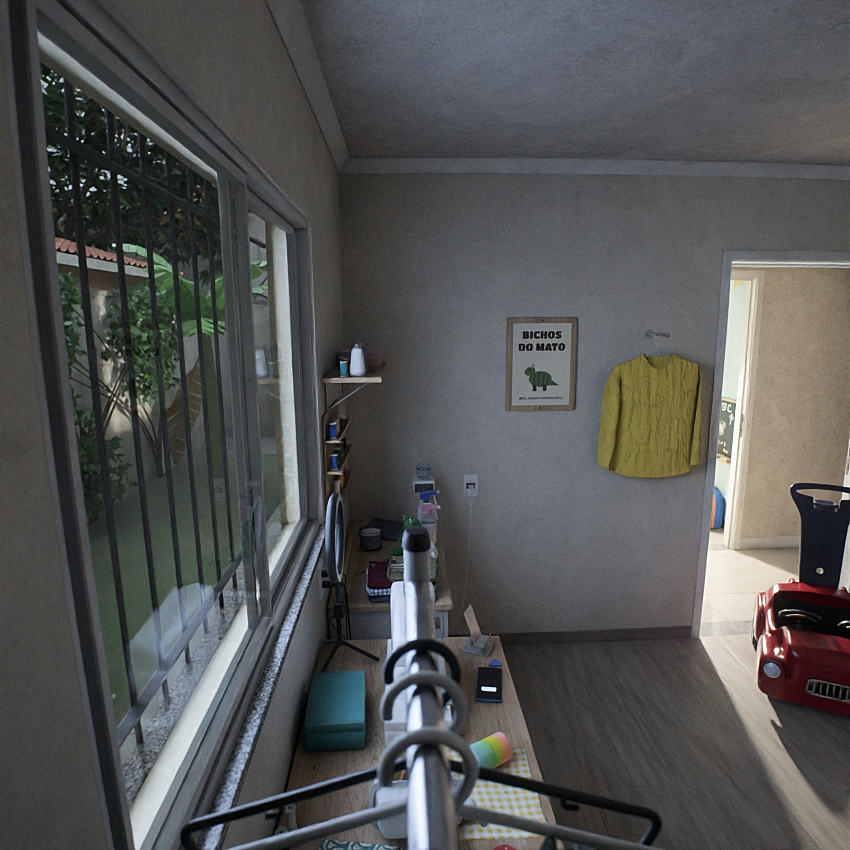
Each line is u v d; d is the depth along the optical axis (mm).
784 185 2799
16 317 419
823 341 4170
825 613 2917
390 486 3006
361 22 1429
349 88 1852
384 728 1401
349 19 1413
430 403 2934
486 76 1768
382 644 1875
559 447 3001
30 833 413
